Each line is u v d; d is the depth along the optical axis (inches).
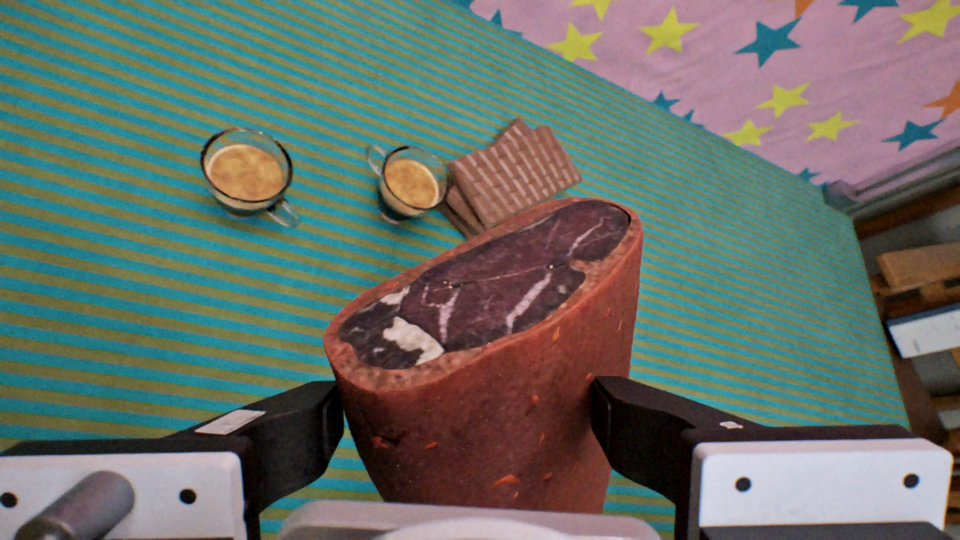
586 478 7.51
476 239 6.97
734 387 25.74
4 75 15.33
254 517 3.69
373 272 18.71
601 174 26.69
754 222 32.00
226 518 3.35
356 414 5.29
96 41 16.95
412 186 18.69
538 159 21.90
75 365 13.71
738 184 32.69
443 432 5.26
